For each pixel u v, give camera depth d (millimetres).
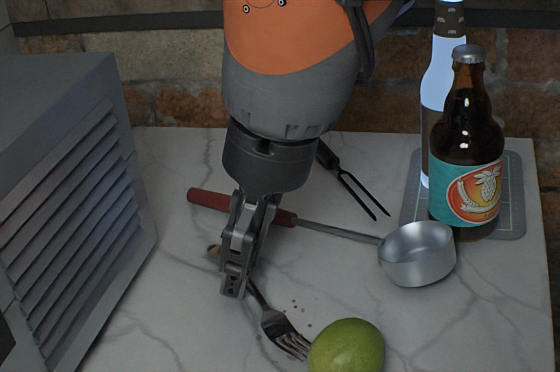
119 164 596
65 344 513
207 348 575
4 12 1034
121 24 962
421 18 855
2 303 440
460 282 616
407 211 716
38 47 1032
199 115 1026
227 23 483
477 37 864
